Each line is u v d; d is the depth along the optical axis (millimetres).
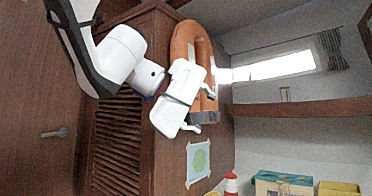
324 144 650
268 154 841
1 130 531
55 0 198
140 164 517
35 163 581
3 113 548
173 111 381
